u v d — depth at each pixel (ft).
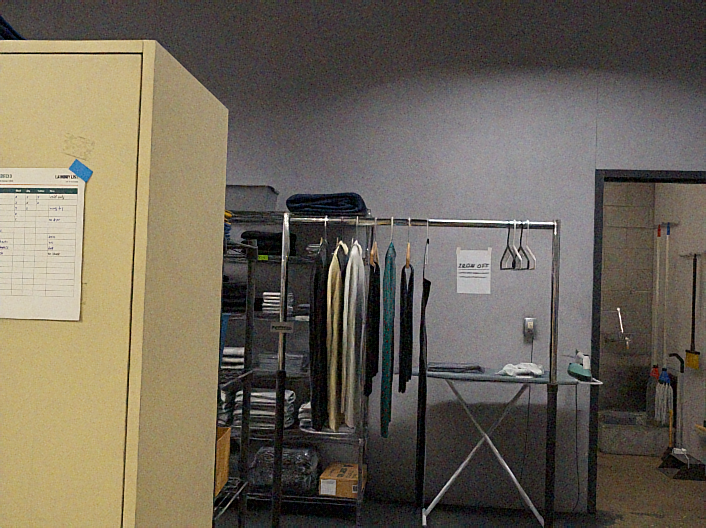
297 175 13.830
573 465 13.123
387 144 13.669
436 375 11.909
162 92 3.924
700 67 13.122
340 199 12.273
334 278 8.239
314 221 8.903
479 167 13.476
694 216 17.076
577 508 13.091
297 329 13.731
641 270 19.948
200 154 4.647
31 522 3.785
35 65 3.867
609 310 20.002
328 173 13.768
